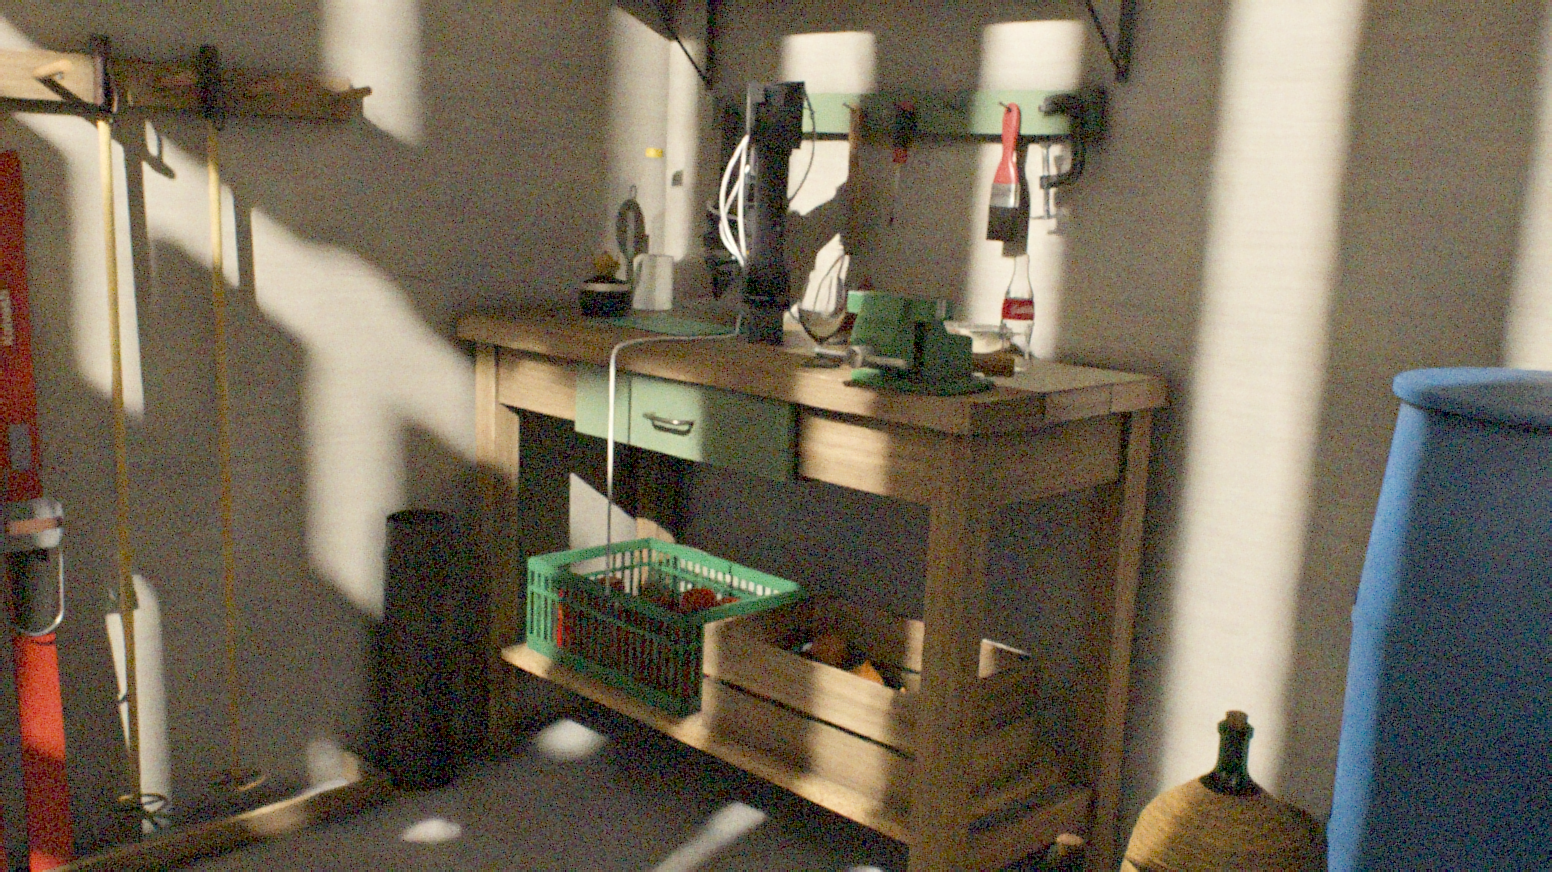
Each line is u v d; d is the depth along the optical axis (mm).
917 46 2507
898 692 2104
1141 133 2214
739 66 2825
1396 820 1492
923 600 2613
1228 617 2184
